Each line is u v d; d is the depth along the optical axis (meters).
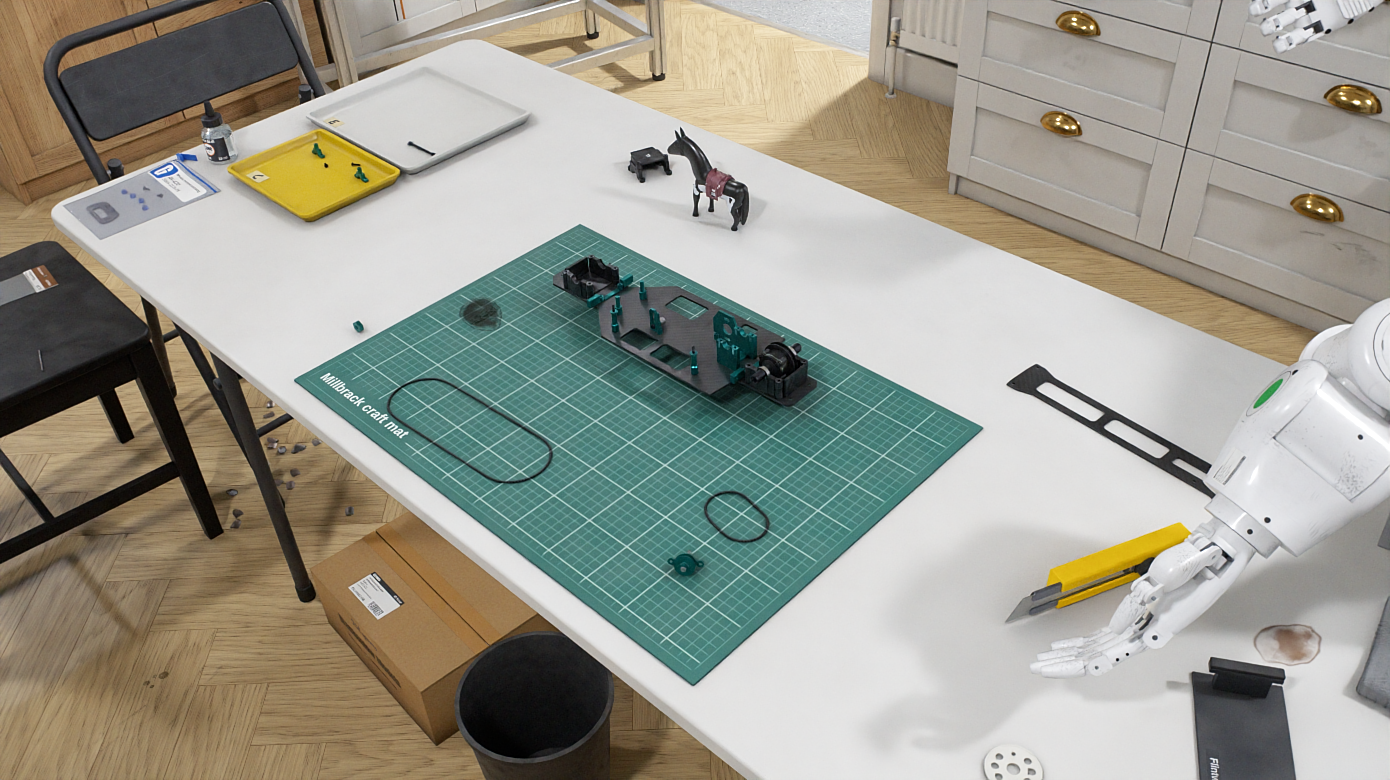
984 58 2.704
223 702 1.868
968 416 1.205
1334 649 0.964
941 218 2.901
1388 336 0.807
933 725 0.924
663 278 1.415
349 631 1.887
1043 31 2.576
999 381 1.246
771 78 3.552
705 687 0.960
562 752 1.496
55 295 1.972
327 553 2.110
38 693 1.895
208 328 1.377
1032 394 1.226
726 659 0.981
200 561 2.106
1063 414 1.202
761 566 1.055
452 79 1.846
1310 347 0.891
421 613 1.820
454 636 1.783
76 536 2.167
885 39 3.407
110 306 1.940
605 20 3.948
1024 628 0.993
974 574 1.042
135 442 2.366
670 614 1.016
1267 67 2.271
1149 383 1.234
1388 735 0.900
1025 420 1.197
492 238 1.506
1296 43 1.094
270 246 1.512
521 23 3.658
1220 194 2.471
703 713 0.941
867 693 0.949
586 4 3.751
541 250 1.474
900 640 0.989
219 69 2.078
